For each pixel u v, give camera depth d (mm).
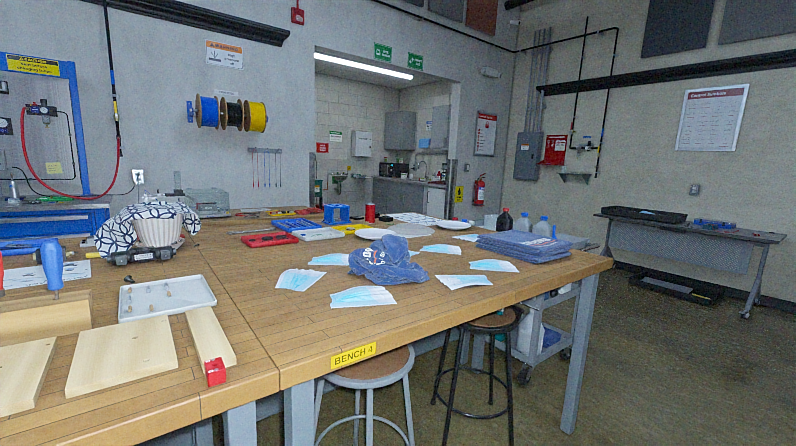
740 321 3085
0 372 576
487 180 5601
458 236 1845
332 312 887
